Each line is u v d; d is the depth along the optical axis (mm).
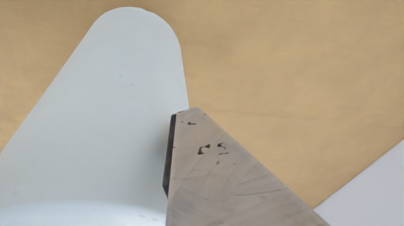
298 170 448
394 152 434
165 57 124
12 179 54
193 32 230
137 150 65
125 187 55
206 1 212
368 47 272
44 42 217
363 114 356
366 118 364
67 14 204
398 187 423
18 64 228
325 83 301
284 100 312
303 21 238
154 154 67
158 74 105
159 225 55
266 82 286
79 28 213
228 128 336
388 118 372
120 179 56
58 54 227
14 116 270
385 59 288
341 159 441
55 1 196
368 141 411
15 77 237
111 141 64
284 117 336
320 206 576
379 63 291
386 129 393
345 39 260
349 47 268
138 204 53
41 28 209
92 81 86
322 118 350
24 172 55
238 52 252
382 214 444
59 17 204
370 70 297
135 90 86
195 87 277
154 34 138
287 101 314
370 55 280
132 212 52
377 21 250
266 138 365
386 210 438
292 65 274
